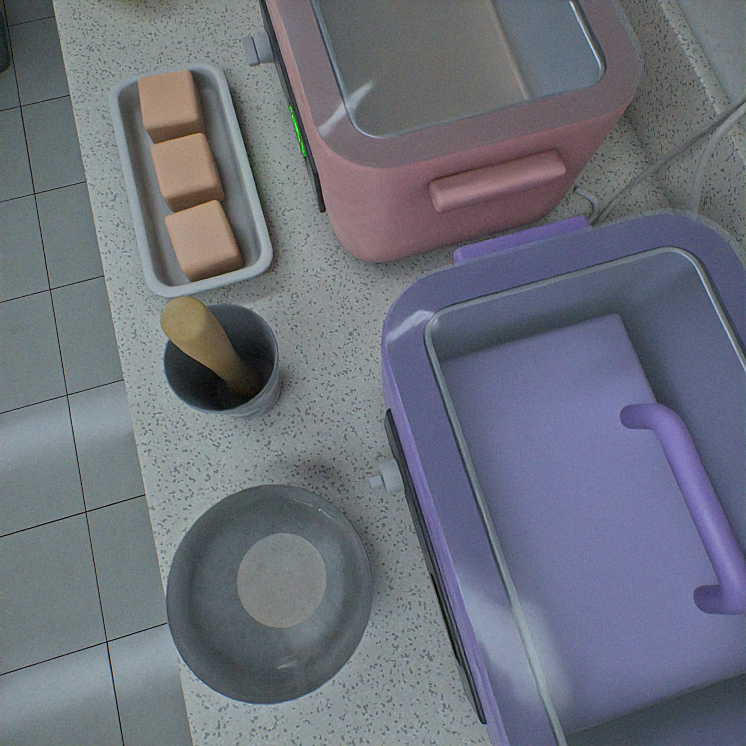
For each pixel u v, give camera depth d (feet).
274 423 1.628
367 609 1.306
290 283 1.740
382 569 1.530
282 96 1.914
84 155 1.845
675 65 1.637
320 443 1.615
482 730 1.434
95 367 4.695
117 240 1.769
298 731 1.428
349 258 1.764
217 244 1.634
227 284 1.663
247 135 1.873
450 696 1.453
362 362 1.678
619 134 1.895
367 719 1.437
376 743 1.423
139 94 1.773
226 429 1.622
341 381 1.663
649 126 1.817
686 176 1.717
